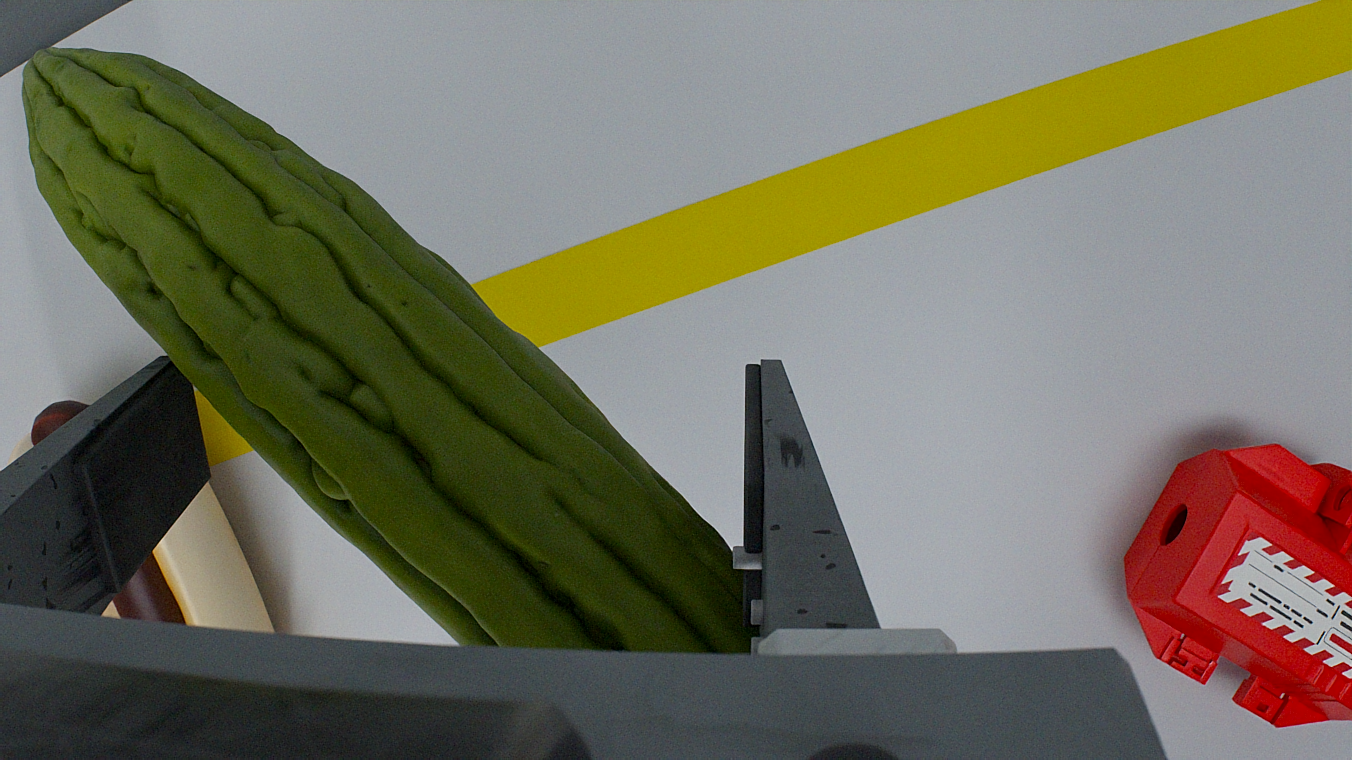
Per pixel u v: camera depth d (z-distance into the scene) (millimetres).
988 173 317
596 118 327
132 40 338
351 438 135
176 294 142
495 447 135
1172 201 312
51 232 346
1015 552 325
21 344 351
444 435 135
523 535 132
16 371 352
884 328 323
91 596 132
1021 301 319
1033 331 319
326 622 347
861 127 319
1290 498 288
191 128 153
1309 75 303
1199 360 315
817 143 321
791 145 322
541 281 332
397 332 141
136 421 141
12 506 115
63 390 350
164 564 311
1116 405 318
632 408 332
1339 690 272
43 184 161
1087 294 317
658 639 130
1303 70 304
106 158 152
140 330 346
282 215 146
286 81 334
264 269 140
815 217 323
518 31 327
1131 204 313
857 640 86
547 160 329
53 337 349
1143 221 313
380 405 137
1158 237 313
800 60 320
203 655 68
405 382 136
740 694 65
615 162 327
